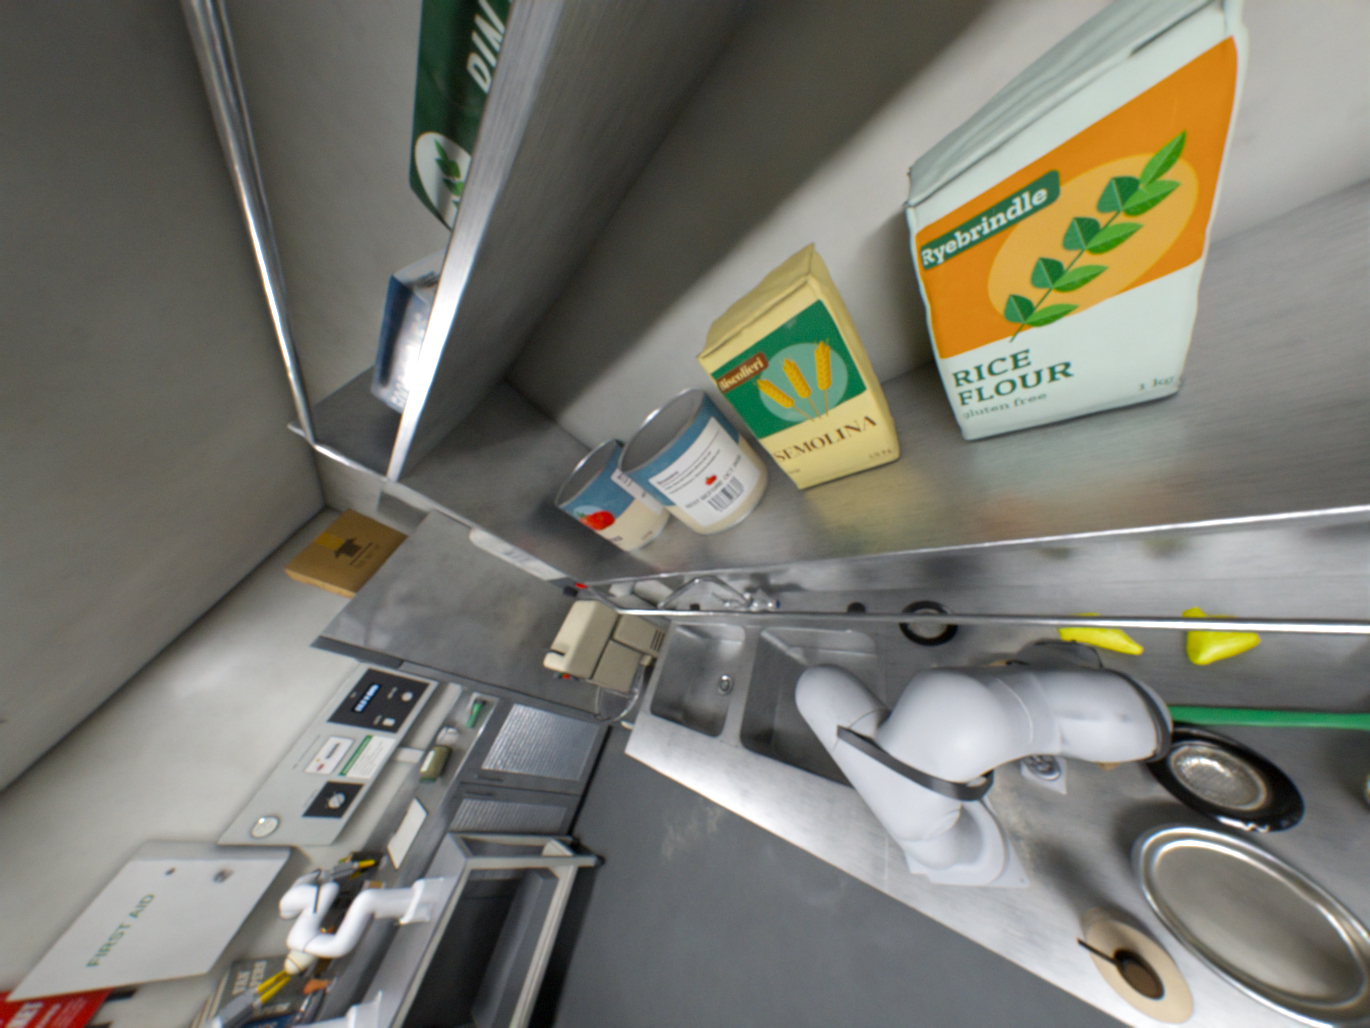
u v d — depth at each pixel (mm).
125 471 624
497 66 113
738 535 435
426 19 162
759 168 298
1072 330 208
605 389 569
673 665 1251
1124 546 523
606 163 222
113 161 340
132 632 1106
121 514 693
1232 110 137
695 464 388
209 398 659
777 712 1016
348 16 291
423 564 1319
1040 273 192
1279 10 189
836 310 255
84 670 1033
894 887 557
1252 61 202
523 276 255
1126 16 141
